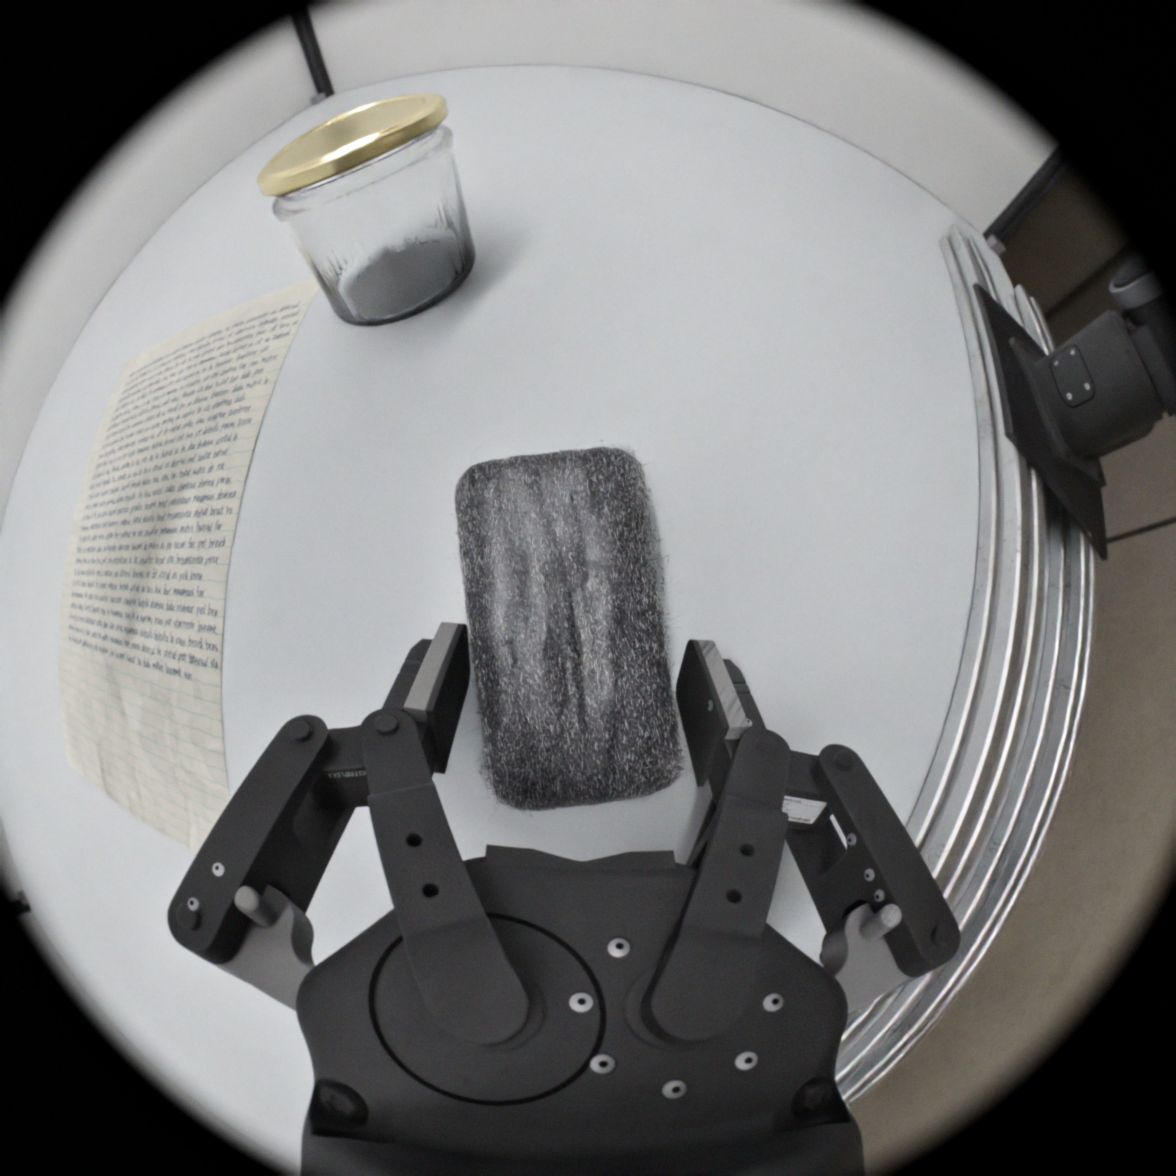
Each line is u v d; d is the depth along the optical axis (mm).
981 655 131
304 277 156
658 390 151
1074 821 270
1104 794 228
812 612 142
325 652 135
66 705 118
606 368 151
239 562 137
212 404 145
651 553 117
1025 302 157
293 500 141
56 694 118
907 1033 88
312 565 138
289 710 131
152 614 131
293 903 51
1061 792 106
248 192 177
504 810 131
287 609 136
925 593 145
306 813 76
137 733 123
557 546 115
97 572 131
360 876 124
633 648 113
